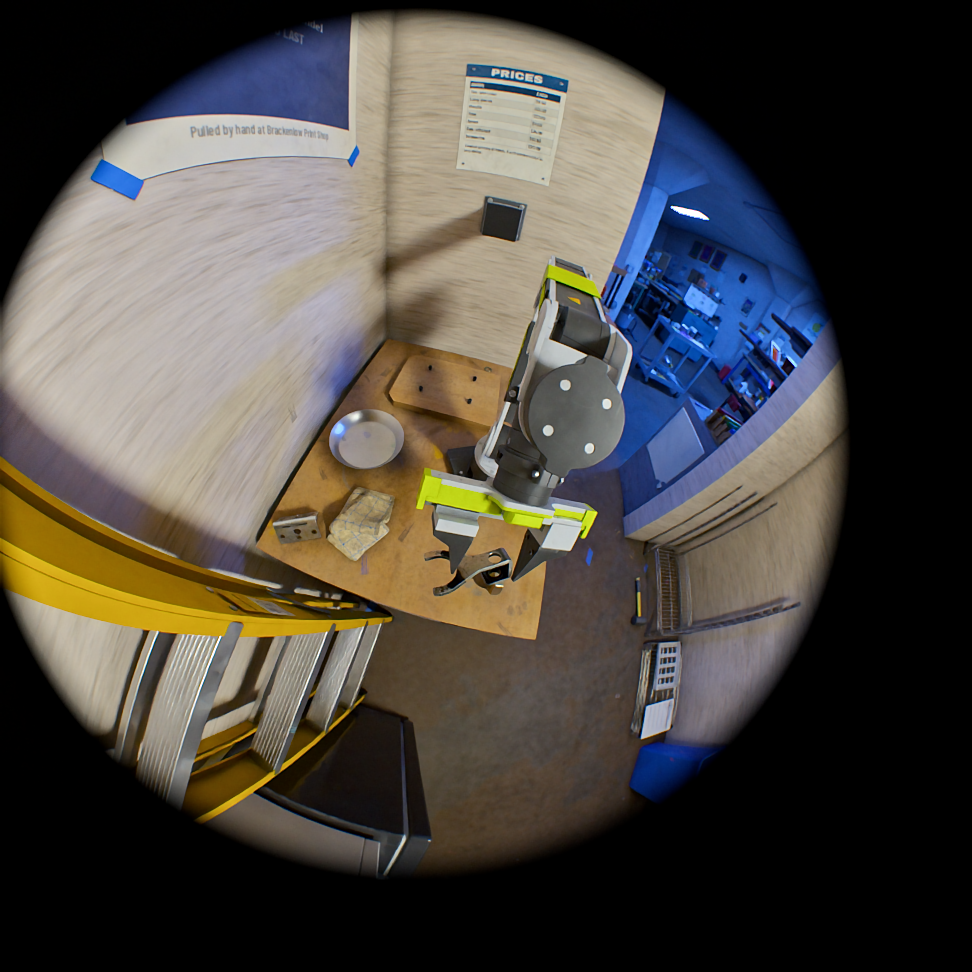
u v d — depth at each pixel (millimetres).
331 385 587
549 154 303
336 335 535
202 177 126
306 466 500
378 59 159
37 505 56
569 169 314
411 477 500
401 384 630
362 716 718
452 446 549
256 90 90
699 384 2902
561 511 225
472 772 623
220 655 154
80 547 76
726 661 480
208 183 137
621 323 3394
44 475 79
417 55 164
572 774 528
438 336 793
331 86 155
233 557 369
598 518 1484
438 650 1040
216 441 298
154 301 154
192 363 228
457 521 218
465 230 515
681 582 1117
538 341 158
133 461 177
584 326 169
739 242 1780
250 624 200
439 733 772
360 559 401
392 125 327
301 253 331
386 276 675
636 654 920
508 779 576
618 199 318
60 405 90
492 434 368
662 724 543
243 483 372
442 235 541
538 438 140
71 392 98
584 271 295
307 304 401
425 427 577
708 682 508
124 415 159
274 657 442
